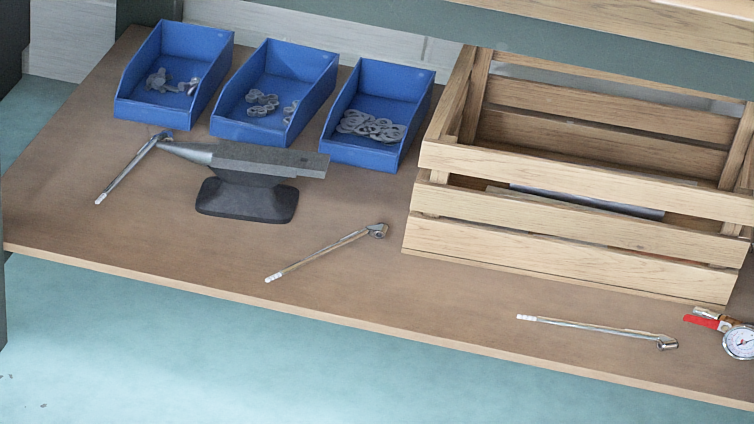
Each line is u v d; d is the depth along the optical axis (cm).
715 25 175.5
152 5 277.1
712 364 228.4
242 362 251.4
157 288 262.4
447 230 236.5
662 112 251.6
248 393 246.6
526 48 189.2
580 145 258.7
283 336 256.5
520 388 251.9
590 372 226.2
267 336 256.2
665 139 255.3
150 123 259.3
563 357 227.2
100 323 255.3
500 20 187.5
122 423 239.8
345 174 253.9
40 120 292.9
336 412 245.1
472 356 256.4
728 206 224.2
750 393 224.5
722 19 174.8
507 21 187.4
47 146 253.3
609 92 276.1
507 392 251.0
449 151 226.9
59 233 238.3
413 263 239.6
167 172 250.8
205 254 237.4
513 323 231.6
